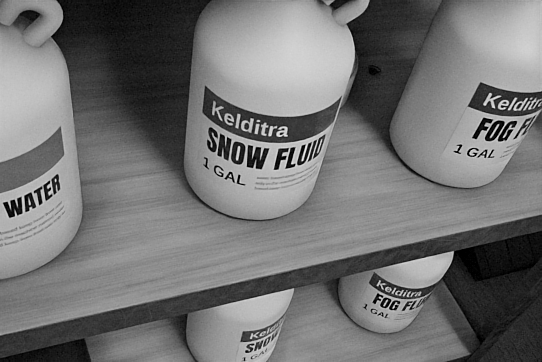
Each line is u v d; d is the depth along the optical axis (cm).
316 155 61.7
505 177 77.4
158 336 101.6
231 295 62.4
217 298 61.9
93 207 63.7
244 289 62.4
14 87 44.5
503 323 101.1
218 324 87.6
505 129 67.0
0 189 47.8
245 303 85.1
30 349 56.7
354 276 104.0
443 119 68.0
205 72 54.6
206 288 59.8
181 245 62.5
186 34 85.4
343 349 105.8
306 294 111.7
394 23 96.2
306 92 53.1
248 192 62.0
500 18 60.9
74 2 85.8
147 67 79.5
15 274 56.3
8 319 54.4
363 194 71.4
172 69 80.1
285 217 67.2
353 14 55.1
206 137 59.3
